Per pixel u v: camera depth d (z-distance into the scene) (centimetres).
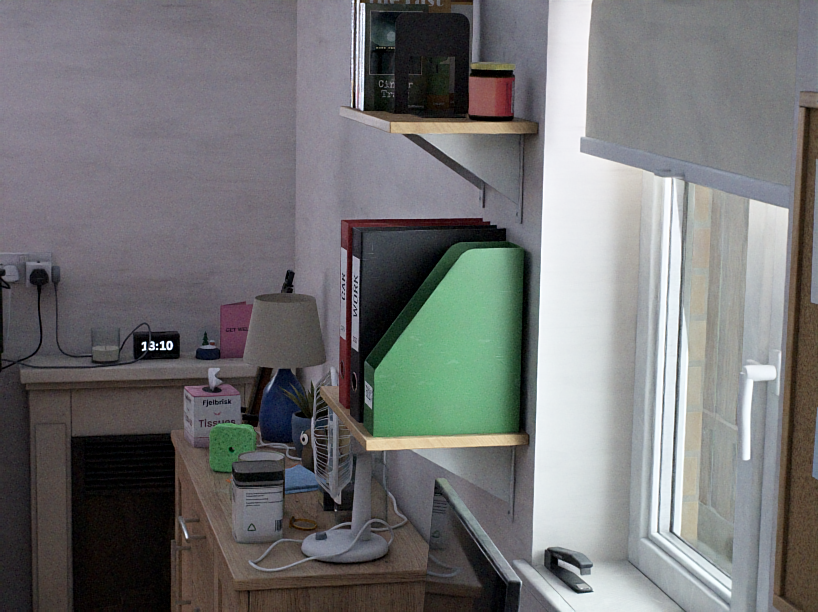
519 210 297.3
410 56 308.4
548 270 288.5
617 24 267.3
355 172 431.8
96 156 502.3
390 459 399.8
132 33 499.0
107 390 496.7
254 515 355.6
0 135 495.7
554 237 287.8
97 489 499.6
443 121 285.1
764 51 216.8
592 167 287.4
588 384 293.1
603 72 273.4
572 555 284.4
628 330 293.2
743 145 223.3
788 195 209.1
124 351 512.7
